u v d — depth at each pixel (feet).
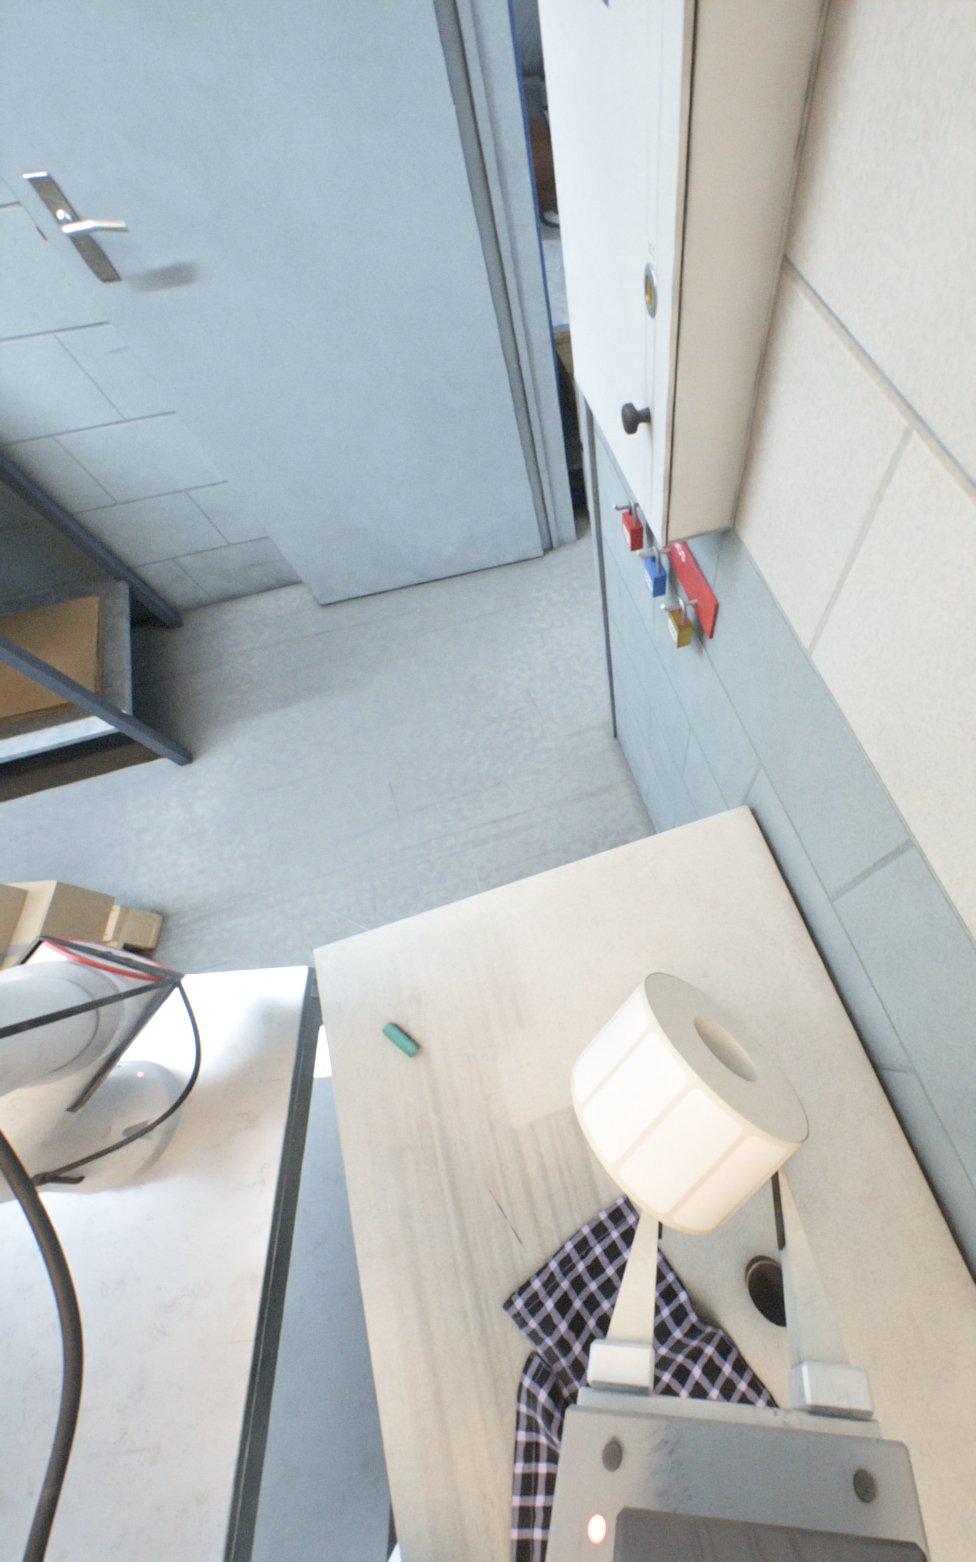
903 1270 1.815
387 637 6.485
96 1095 1.897
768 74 0.920
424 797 5.727
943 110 0.766
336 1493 3.177
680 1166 0.656
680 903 2.262
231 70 3.228
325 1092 3.946
